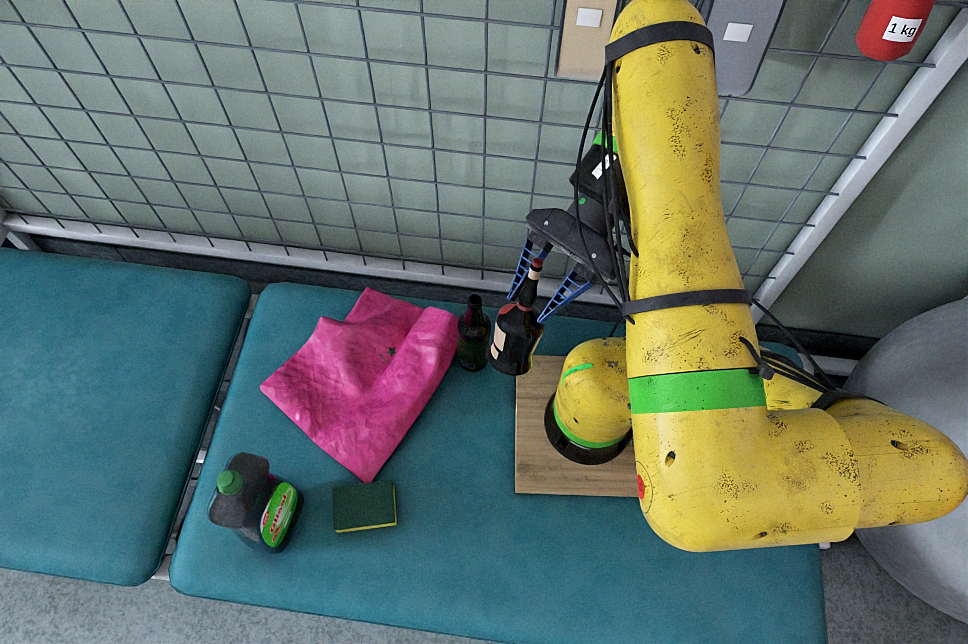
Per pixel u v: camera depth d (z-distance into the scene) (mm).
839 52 1045
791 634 1072
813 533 600
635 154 659
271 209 1627
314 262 1744
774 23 901
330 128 1349
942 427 1142
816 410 640
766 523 589
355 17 1108
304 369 1263
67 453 1190
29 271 1364
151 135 1443
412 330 1262
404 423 1187
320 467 1183
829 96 1120
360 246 1658
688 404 597
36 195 1713
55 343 1287
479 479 1177
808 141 1212
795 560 1123
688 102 640
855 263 1506
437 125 1302
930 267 1483
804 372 772
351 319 1308
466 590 1098
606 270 811
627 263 1626
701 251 622
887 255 1466
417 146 1309
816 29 1016
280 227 1692
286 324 1314
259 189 1507
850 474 588
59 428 1211
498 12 1064
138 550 1125
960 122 1130
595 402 987
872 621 1541
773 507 584
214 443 1214
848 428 624
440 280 1738
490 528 1140
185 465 1205
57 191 1684
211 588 1105
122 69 1283
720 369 605
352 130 1346
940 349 1211
